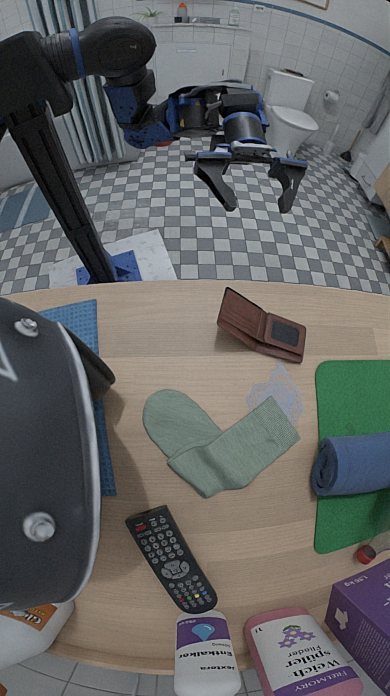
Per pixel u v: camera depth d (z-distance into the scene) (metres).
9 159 1.266
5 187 1.564
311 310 0.332
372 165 1.264
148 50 0.145
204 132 0.295
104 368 0.226
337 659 0.100
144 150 1.649
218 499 0.276
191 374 0.310
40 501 0.077
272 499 0.275
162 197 1.492
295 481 0.280
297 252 1.401
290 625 0.187
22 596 0.064
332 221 1.487
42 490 0.079
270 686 0.092
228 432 0.291
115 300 0.331
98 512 0.097
